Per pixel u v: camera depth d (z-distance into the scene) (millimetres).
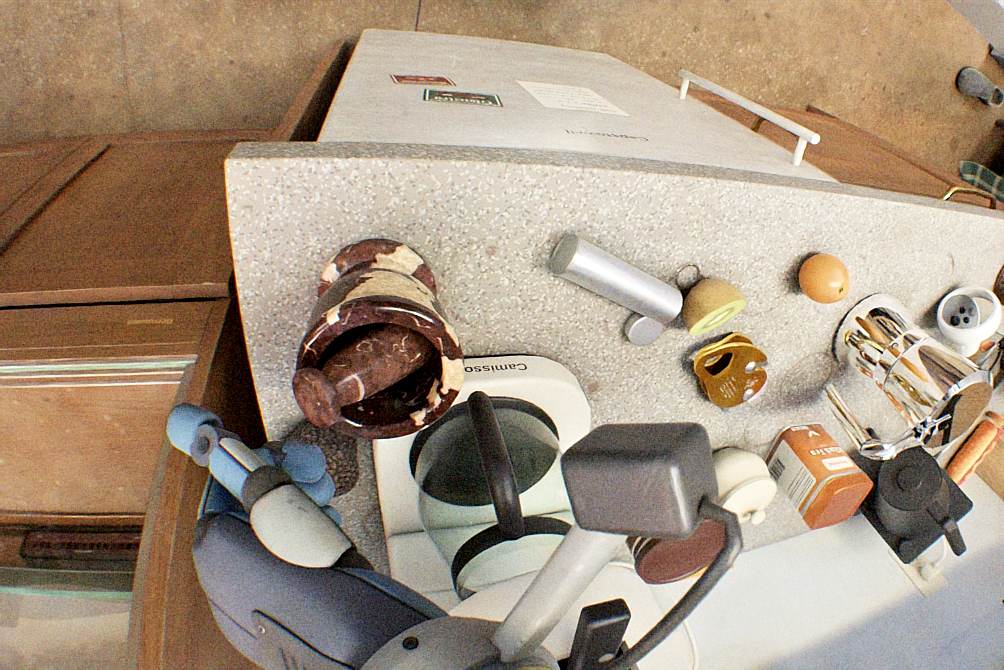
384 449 416
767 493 646
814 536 947
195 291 493
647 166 452
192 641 270
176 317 464
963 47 1697
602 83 824
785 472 702
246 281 334
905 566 916
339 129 403
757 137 733
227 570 122
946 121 1853
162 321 451
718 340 574
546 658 133
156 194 631
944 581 898
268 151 311
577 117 591
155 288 465
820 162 882
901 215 596
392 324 333
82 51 679
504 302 442
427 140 421
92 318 413
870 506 918
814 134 611
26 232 456
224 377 474
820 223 548
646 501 99
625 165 440
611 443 106
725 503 626
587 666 250
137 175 662
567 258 419
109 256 485
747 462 648
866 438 539
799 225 537
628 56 1274
